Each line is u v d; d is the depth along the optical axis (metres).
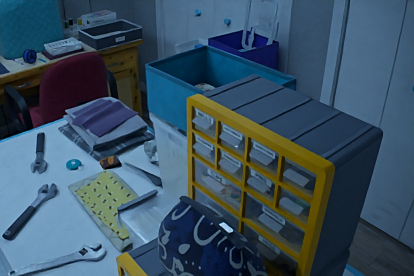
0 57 2.674
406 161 2.043
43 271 1.010
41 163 1.380
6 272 0.999
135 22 3.637
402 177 2.092
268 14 2.442
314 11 2.165
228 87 0.724
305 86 2.401
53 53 2.591
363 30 1.988
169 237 0.615
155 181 1.284
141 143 1.508
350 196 0.619
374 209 2.309
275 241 0.651
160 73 0.947
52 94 2.110
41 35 2.676
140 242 0.960
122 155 1.445
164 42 3.410
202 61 1.105
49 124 1.633
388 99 2.011
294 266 0.679
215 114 0.654
